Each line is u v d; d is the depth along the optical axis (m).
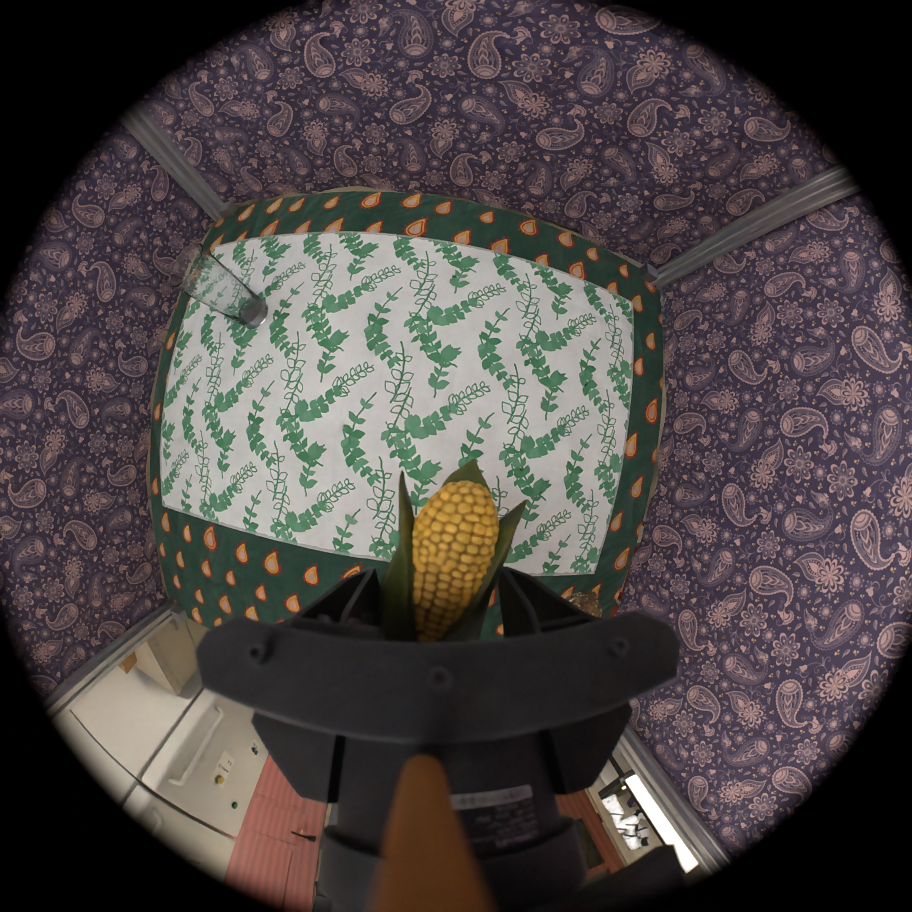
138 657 0.214
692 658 0.219
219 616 0.317
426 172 0.251
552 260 0.341
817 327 0.086
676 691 0.212
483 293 0.333
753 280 0.167
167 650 0.281
